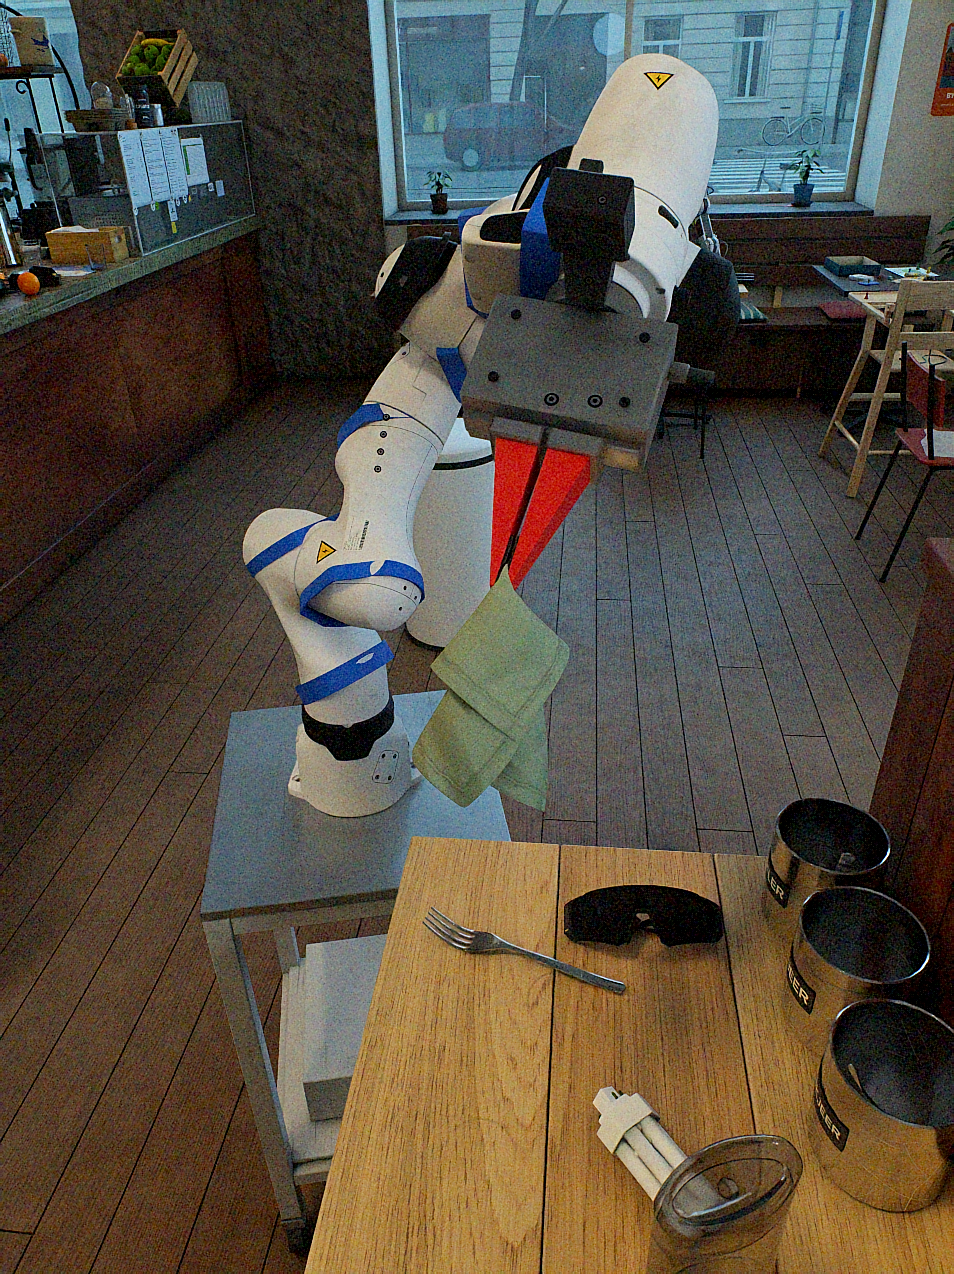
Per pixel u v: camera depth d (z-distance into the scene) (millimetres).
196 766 2527
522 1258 625
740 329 5090
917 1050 680
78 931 2034
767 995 799
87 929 2038
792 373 5200
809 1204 649
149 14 5038
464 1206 655
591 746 2550
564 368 507
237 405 5354
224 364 5184
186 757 2563
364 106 5153
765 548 3601
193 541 3827
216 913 1062
